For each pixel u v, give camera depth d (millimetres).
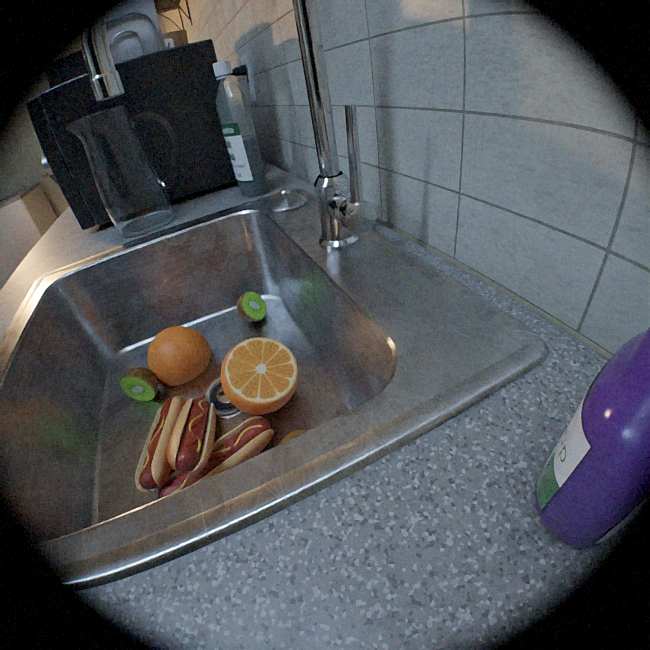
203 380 499
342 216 336
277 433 405
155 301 579
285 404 439
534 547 135
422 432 193
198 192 742
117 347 581
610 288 208
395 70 322
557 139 204
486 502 157
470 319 262
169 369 476
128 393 474
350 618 128
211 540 161
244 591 141
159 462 335
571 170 204
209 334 588
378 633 121
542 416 188
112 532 168
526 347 228
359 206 322
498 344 236
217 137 651
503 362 221
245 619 132
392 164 398
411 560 143
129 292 553
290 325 572
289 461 191
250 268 624
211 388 481
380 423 202
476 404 203
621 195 179
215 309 634
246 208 577
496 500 156
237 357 407
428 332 258
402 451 187
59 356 428
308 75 296
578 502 115
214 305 629
